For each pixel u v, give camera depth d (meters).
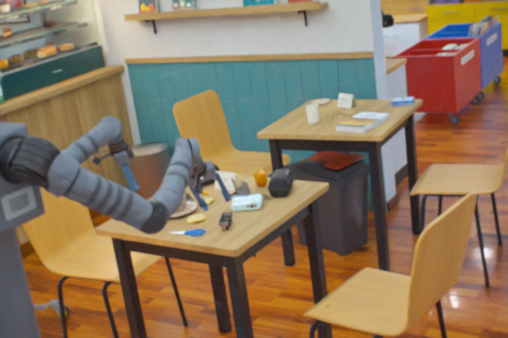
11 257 2.257
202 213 2.922
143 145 5.197
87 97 5.088
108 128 2.802
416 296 2.420
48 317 3.923
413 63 6.159
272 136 3.851
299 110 4.222
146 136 5.411
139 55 5.225
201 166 2.551
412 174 4.183
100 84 5.187
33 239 3.328
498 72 7.126
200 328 3.615
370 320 2.594
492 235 4.158
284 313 3.647
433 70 6.095
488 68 6.830
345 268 4.012
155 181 5.120
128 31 5.206
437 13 8.503
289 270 4.075
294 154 4.843
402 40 8.772
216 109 4.617
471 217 2.600
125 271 2.959
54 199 3.471
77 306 3.998
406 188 4.989
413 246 4.156
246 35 4.754
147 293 4.036
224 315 3.507
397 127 3.930
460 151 5.547
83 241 3.555
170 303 3.895
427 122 6.351
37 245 3.340
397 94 4.981
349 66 4.460
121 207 2.176
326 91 4.587
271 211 2.849
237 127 4.996
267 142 4.916
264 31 4.681
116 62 5.347
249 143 4.989
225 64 4.884
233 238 2.655
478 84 6.587
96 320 3.825
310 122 3.928
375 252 4.147
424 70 6.132
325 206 4.136
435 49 6.393
